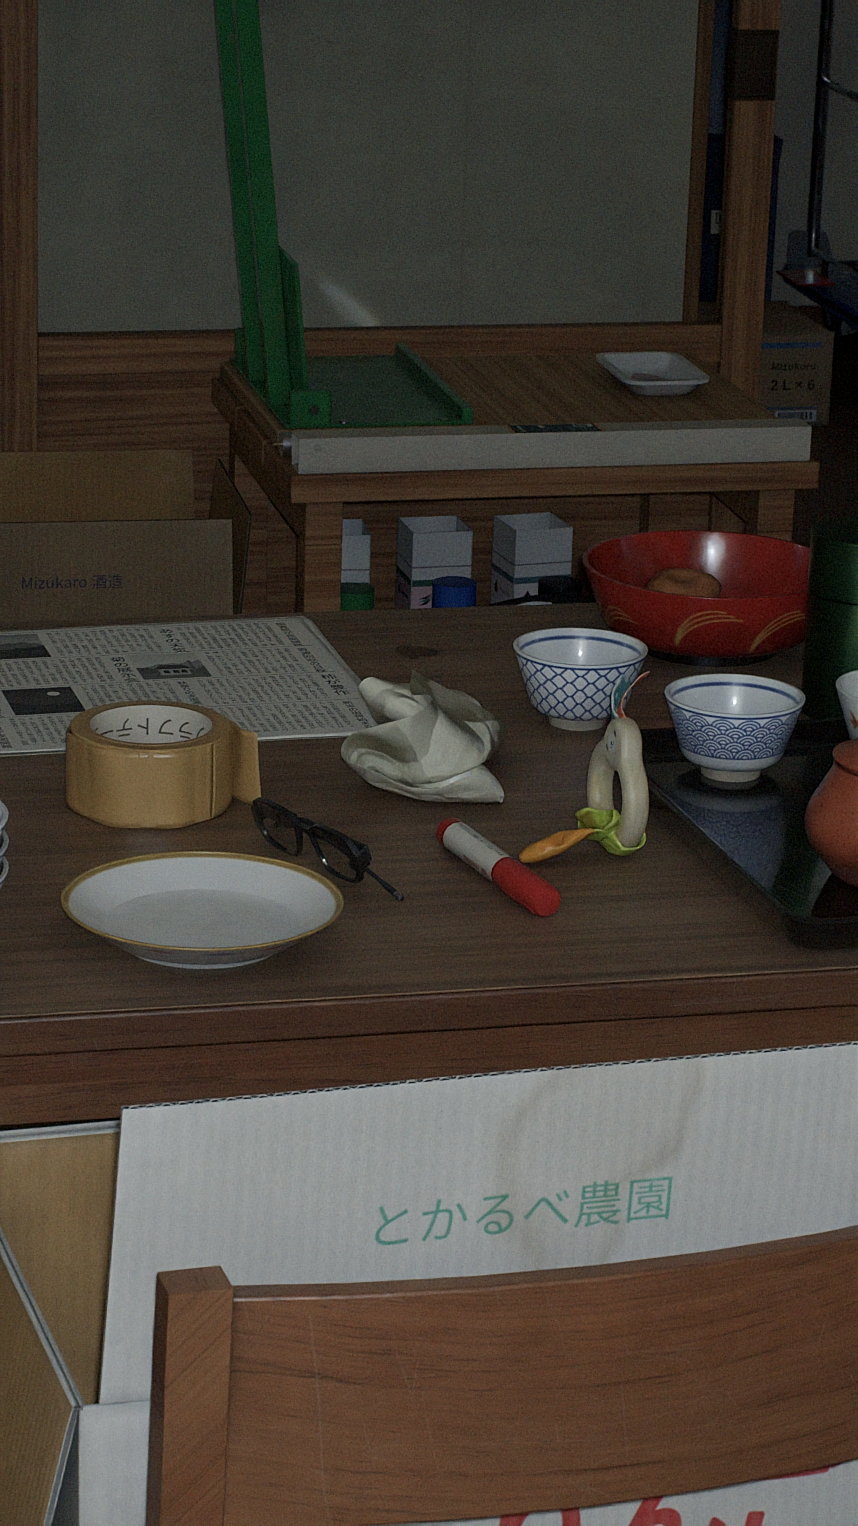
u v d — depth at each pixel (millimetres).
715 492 4488
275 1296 1691
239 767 2524
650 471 4274
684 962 2284
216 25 4374
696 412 4434
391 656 2850
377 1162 1791
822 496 6260
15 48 4481
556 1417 1734
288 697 2740
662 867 2438
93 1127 2099
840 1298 1770
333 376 4531
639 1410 1746
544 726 2703
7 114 4502
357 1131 1781
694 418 4406
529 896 2344
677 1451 1760
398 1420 1717
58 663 2800
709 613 2798
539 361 4661
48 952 2267
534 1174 1820
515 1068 2334
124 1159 1751
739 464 4297
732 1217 1862
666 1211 1849
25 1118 2272
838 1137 1860
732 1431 1767
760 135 4716
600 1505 1899
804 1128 1852
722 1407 1761
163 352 4633
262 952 2233
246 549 4298
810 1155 1860
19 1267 1946
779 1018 2364
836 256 7371
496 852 2398
